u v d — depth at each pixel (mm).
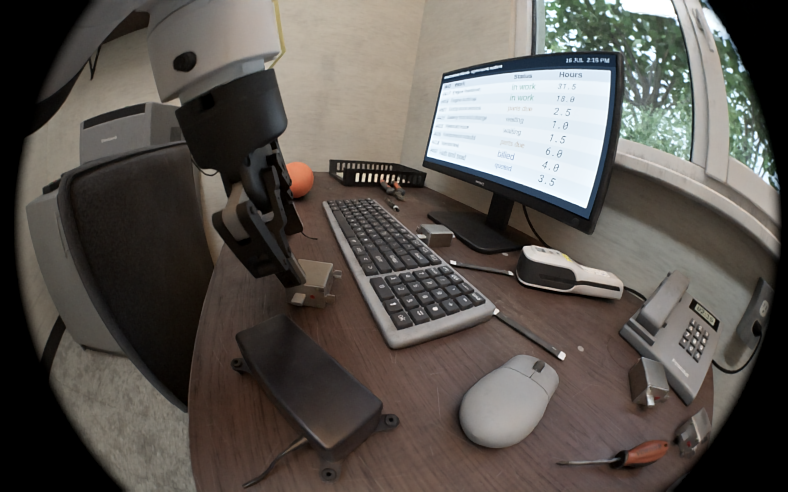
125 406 239
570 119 294
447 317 230
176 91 71
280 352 120
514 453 100
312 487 71
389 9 831
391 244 364
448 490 78
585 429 103
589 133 266
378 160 1156
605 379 150
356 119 1022
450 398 154
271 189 147
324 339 198
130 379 364
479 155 499
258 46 87
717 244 133
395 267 303
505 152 431
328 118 962
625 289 316
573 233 474
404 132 1157
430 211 651
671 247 246
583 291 302
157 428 277
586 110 264
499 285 331
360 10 783
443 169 624
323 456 85
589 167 273
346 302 255
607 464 58
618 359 172
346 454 93
